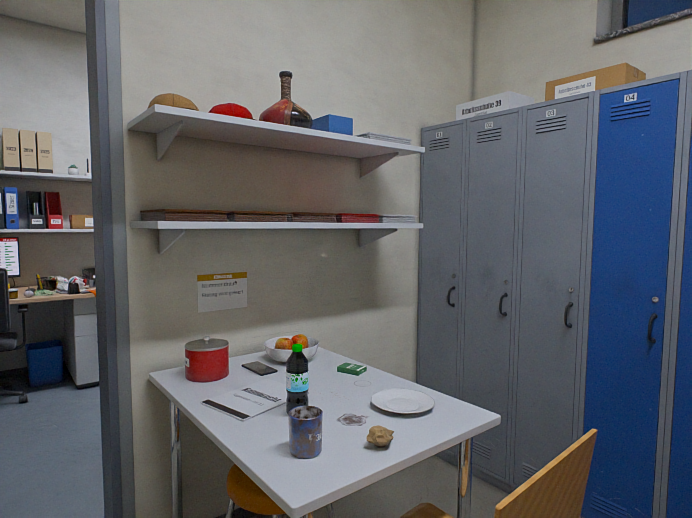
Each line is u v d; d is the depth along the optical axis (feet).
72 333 11.453
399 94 7.740
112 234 5.125
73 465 7.813
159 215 4.640
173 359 5.655
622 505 5.742
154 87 5.308
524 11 8.034
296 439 3.438
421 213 8.181
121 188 5.149
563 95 6.511
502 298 6.835
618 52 6.883
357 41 7.109
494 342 7.106
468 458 4.269
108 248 5.086
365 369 5.473
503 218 6.885
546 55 7.758
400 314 8.110
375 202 7.564
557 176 6.207
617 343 5.703
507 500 2.350
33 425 9.343
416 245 8.250
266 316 6.429
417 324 8.382
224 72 5.817
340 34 6.899
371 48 7.293
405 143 6.631
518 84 8.185
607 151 5.696
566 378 6.233
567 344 6.202
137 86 5.194
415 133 8.043
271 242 6.401
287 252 6.574
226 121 4.757
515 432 6.899
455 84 8.624
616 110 5.585
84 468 7.720
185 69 5.513
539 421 6.573
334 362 5.861
